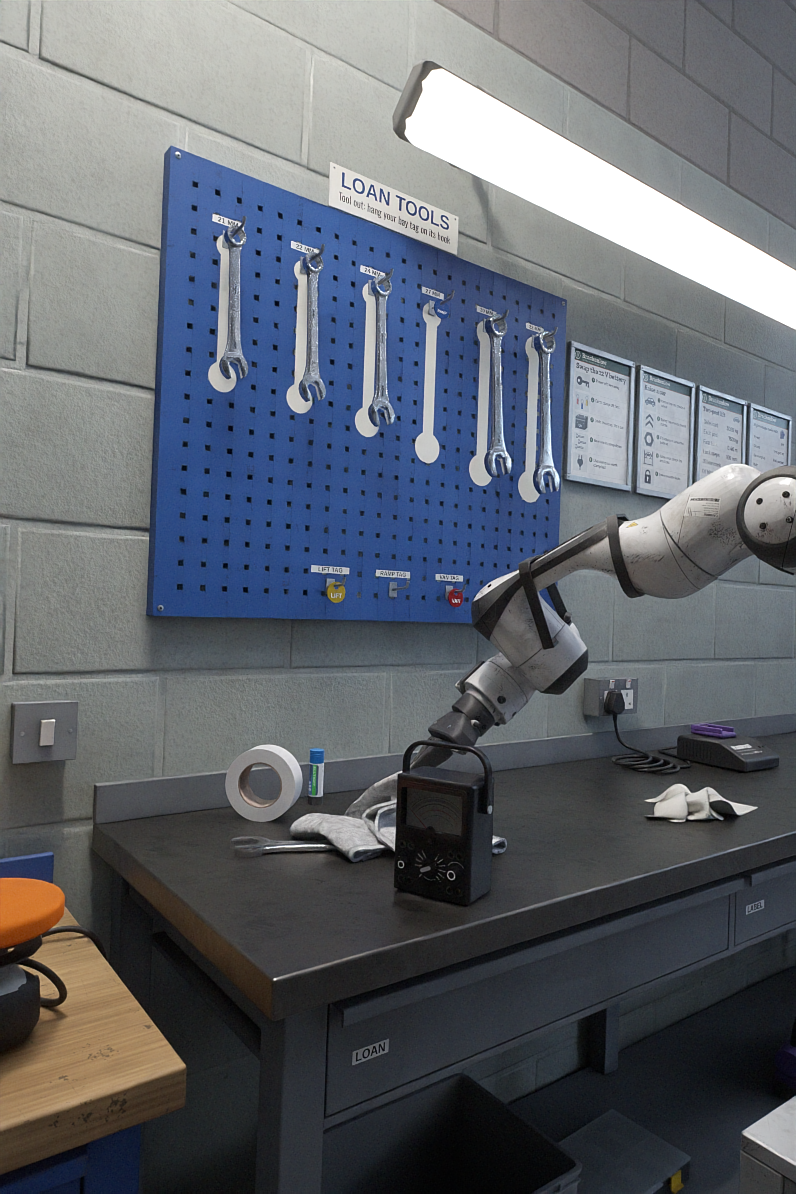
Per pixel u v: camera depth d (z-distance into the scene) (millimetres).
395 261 1490
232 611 1299
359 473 1446
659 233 1737
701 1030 2059
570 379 1817
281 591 1353
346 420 1428
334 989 756
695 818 1328
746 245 1913
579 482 1849
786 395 2426
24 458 1135
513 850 1132
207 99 1295
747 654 2308
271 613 1342
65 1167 660
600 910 993
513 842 1171
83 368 1182
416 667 1572
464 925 858
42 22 1143
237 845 1094
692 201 2117
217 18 1303
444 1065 882
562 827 1263
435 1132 1420
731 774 1744
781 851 1261
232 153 1322
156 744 1258
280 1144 757
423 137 1382
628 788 1565
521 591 1059
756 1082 1836
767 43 2336
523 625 1067
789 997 2257
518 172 1493
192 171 1249
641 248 1766
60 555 1166
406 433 1510
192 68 1279
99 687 1202
